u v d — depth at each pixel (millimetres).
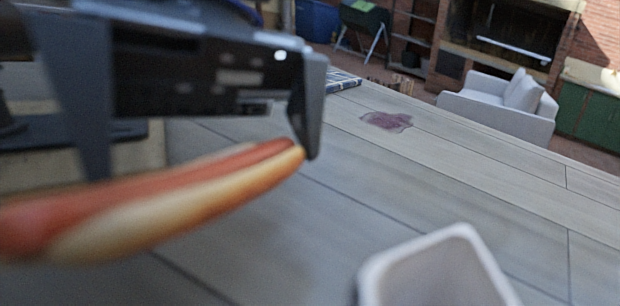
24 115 218
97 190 92
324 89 203
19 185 173
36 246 77
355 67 3185
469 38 3526
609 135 2902
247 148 172
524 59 3400
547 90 2757
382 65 3785
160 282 155
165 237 104
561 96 2928
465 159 433
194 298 153
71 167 196
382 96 608
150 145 240
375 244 225
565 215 364
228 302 156
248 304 158
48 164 193
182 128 289
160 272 160
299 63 195
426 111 604
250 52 167
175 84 152
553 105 1389
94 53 113
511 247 273
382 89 661
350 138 382
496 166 444
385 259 114
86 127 110
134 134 237
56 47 105
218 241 187
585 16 3169
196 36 149
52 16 105
